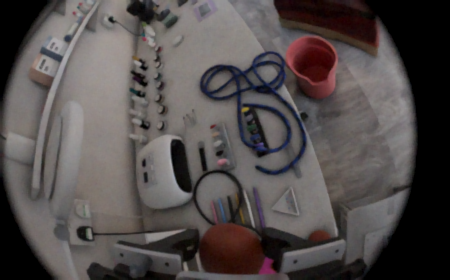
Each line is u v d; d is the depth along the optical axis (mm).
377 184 750
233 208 480
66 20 633
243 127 525
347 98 986
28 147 303
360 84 935
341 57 1044
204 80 654
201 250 139
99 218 530
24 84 404
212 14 745
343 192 883
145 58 960
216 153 505
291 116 454
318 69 1138
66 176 172
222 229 141
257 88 514
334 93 1048
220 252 128
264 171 451
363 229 443
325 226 335
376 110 840
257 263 133
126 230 597
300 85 1116
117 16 1044
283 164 437
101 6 917
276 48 1382
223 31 671
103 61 821
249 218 448
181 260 92
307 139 417
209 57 672
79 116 208
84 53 718
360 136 891
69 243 376
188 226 541
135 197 705
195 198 547
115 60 902
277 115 477
